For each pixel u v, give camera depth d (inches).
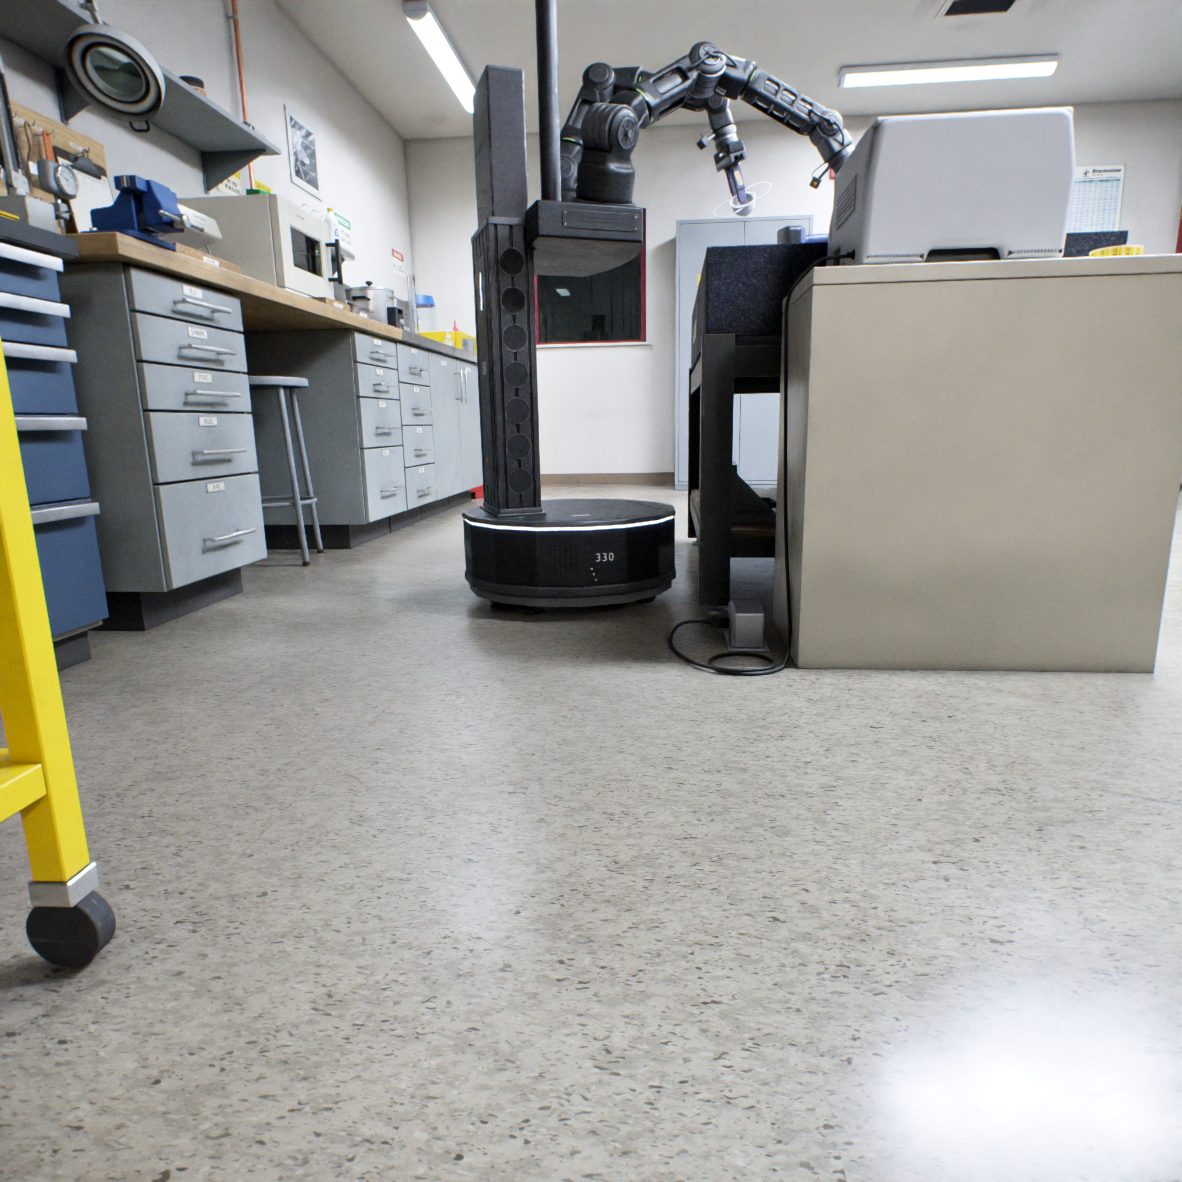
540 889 32.36
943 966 27.41
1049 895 31.35
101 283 68.35
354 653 66.59
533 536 74.26
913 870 33.25
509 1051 24.03
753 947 28.57
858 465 56.82
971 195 54.36
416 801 40.14
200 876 33.74
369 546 126.09
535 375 76.49
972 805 38.71
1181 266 52.12
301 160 159.62
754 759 44.40
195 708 54.11
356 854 35.26
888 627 59.11
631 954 28.31
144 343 69.78
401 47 167.89
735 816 38.04
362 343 119.42
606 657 64.19
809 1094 22.31
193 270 74.94
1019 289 53.37
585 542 74.09
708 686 56.74
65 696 57.04
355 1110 22.05
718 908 30.89
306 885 32.94
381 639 70.83
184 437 75.58
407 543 128.59
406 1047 24.25
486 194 74.53
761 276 70.09
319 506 122.73
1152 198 207.71
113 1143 21.16
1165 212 208.12
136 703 55.31
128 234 66.19
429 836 36.69
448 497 178.87
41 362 58.62
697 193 217.96
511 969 27.64
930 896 31.42
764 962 27.77
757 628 65.10
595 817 38.19
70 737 49.36
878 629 59.22
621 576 75.98
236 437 84.67
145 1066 23.70
